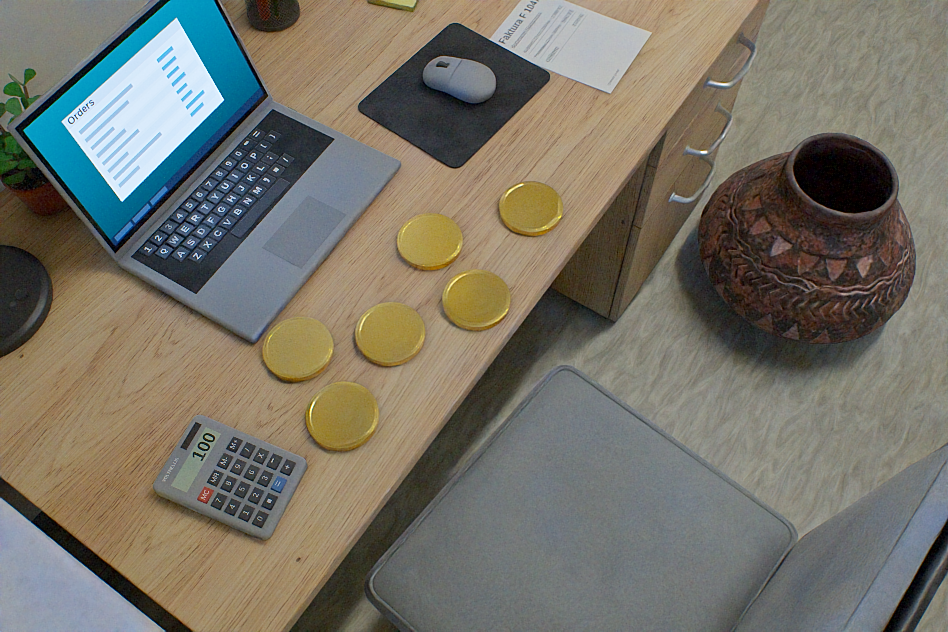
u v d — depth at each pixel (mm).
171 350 1115
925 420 1858
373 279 1167
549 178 1252
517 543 1258
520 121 1305
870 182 1912
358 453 1045
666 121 1306
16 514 496
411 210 1224
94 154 1094
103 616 465
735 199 1849
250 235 1184
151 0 1105
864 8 2494
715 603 1214
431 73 1315
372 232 1205
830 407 1874
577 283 1914
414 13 1422
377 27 1406
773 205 1760
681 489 1301
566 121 1305
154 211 1189
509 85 1336
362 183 1227
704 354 1938
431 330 1129
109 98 1091
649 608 1210
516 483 1304
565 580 1237
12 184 1166
